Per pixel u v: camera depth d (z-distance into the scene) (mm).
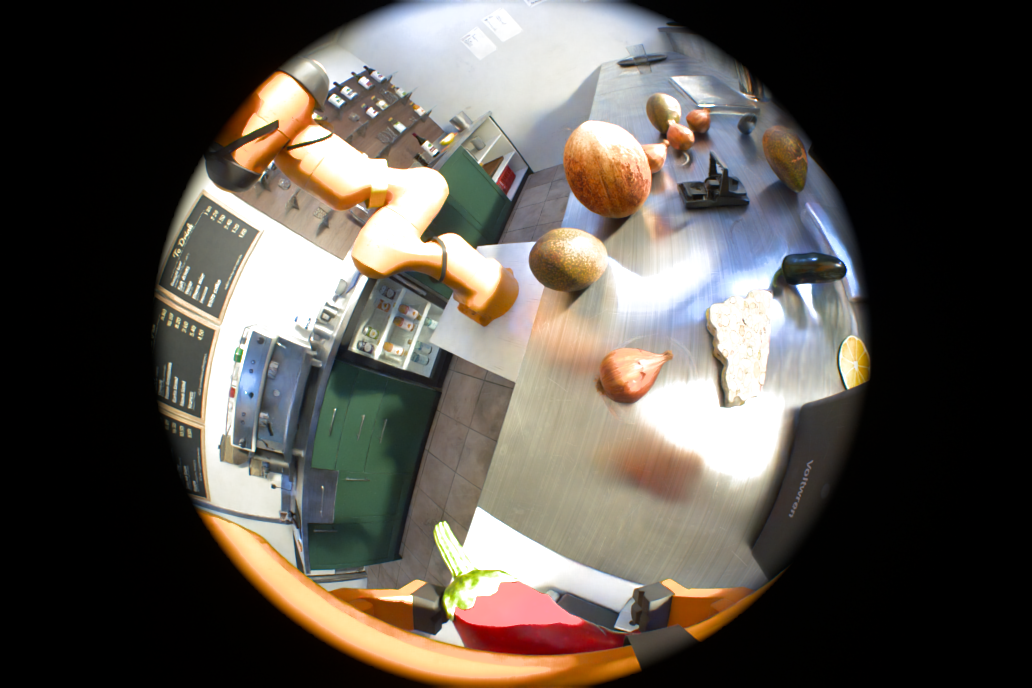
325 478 915
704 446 139
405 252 378
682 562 100
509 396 1343
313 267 1242
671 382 177
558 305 280
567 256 206
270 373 782
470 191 1594
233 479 642
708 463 131
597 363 226
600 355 227
